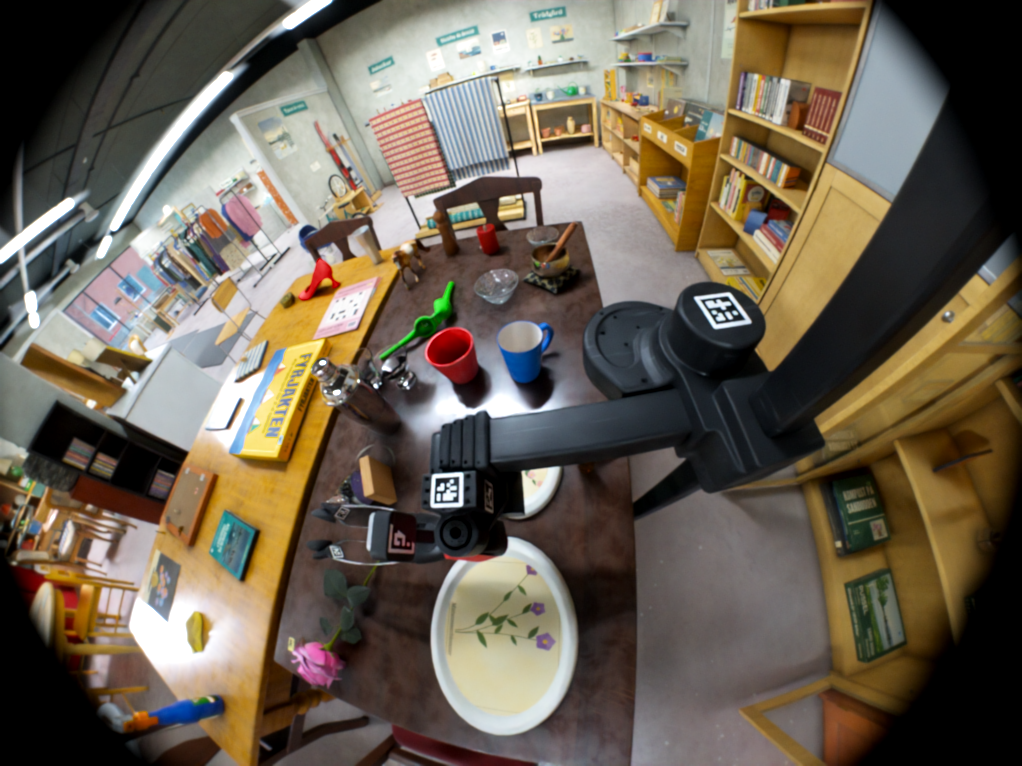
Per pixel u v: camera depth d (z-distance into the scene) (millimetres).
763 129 973
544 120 3846
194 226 2746
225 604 411
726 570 787
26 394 460
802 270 790
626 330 299
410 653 345
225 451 699
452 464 250
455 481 236
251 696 285
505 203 2688
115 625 750
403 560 247
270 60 2670
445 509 223
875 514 556
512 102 3595
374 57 2962
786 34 558
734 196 1199
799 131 657
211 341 3143
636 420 236
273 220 5269
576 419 251
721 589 754
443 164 2251
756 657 566
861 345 81
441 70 3218
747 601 695
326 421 668
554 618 342
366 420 530
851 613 458
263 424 659
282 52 2613
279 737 368
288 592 430
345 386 462
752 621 647
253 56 2532
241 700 277
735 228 1224
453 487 233
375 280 1008
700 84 1416
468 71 3236
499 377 635
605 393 295
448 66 3167
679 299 223
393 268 1042
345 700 297
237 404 807
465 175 2339
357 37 2659
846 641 419
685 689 585
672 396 240
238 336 2869
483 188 952
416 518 317
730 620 678
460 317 784
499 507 270
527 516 446
